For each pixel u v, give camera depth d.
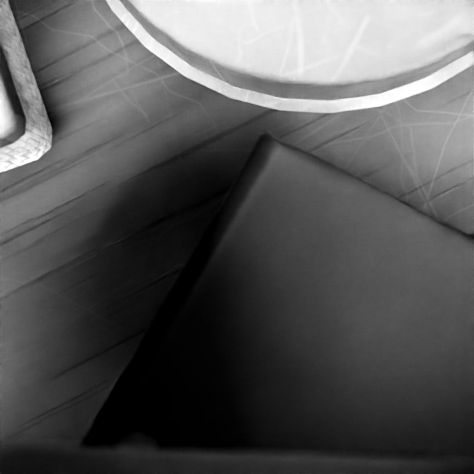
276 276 0.095
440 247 0.095
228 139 0.148
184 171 0.148
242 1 0.126
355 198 0.095
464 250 0.094
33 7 0.150
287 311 0.095
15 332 0.149
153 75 0.149
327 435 0.094
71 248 0.149
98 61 0.150
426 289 0.094
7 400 0.149
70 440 0.148
